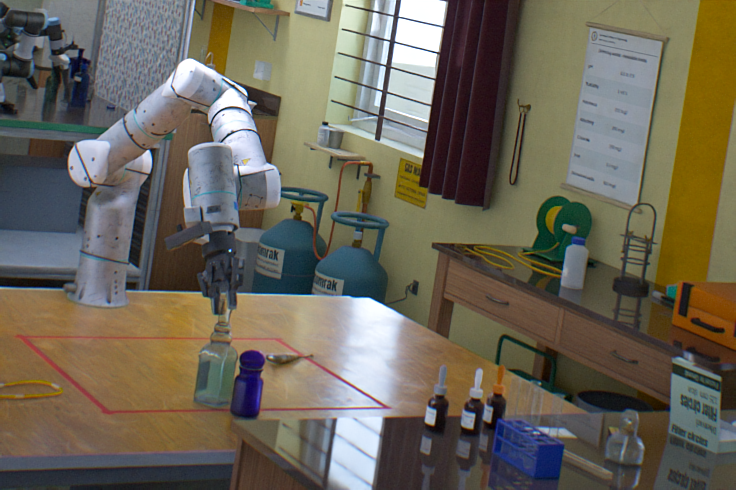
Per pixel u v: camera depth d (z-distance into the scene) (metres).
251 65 8.783
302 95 8.286
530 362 6.520
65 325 4.126
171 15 7.736
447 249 6.020
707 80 5.849
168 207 8.219
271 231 7.693
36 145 9.164
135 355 3.949
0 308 4.196
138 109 4.240
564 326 5.462
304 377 3.978
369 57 8.108
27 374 3.665
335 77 8.064
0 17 7.876
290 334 4.375
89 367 3.791
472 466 3.185
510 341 6.642
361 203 7.706
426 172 7.086
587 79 6.382
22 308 4.228
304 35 8.336
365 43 8.125
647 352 5.112
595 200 6.295
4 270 7.264
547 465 3.177
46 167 8.066
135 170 4.389
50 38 7.789
